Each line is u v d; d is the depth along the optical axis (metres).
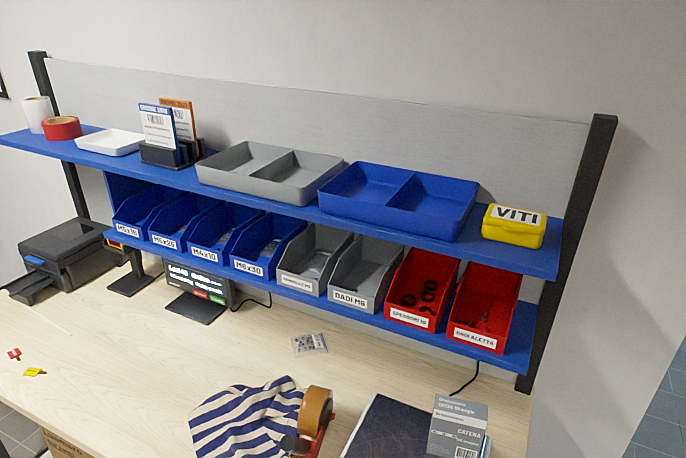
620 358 1.067
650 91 0.814
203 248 1.177
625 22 0.786
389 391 1.165
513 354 0.915
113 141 1.338
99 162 1.190
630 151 0.870
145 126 1.150
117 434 1.043
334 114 1.074
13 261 2.276
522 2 0.840
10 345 1.289
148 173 1.129
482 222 0.925
